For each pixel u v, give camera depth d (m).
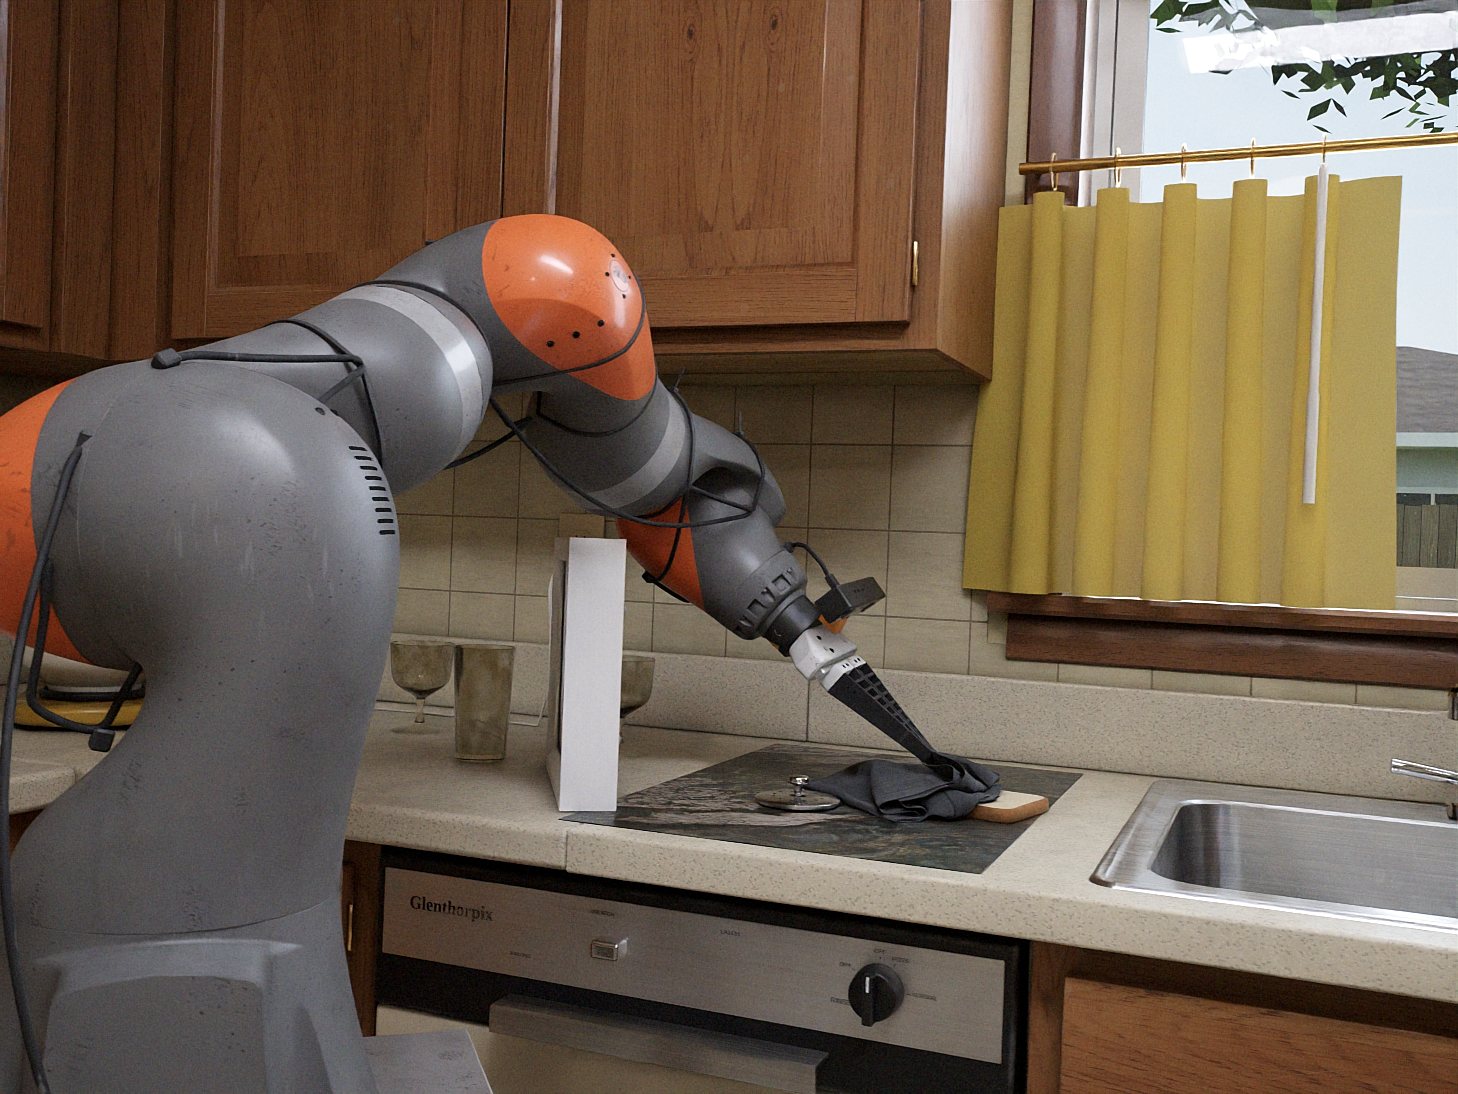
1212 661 1.582
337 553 0.698
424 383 0.885
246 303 1.723
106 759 0.704
